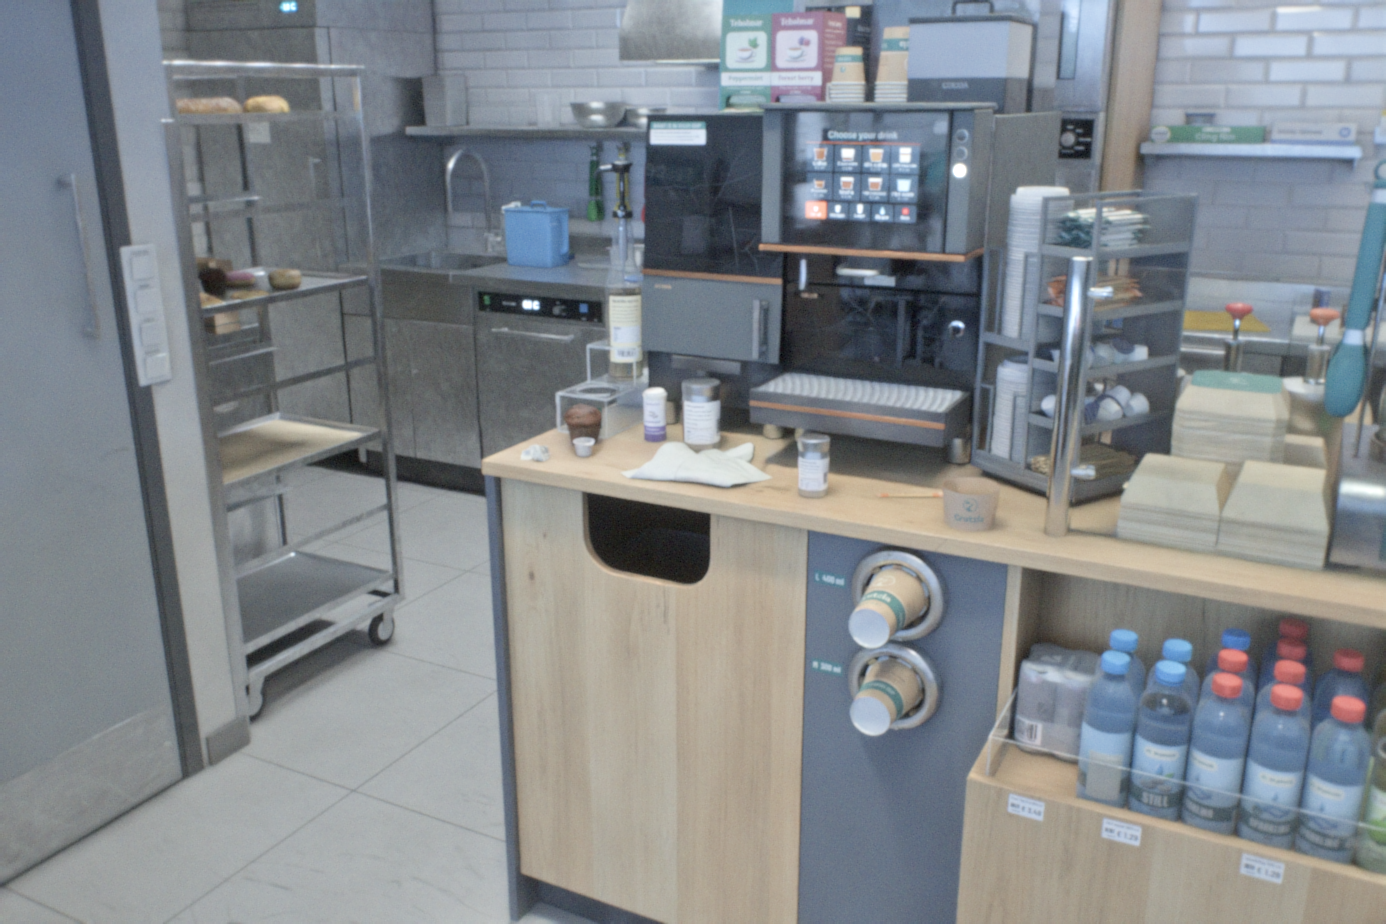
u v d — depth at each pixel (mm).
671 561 2416
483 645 3525
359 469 5183
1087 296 1609
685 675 2017
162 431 2649
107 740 2628
